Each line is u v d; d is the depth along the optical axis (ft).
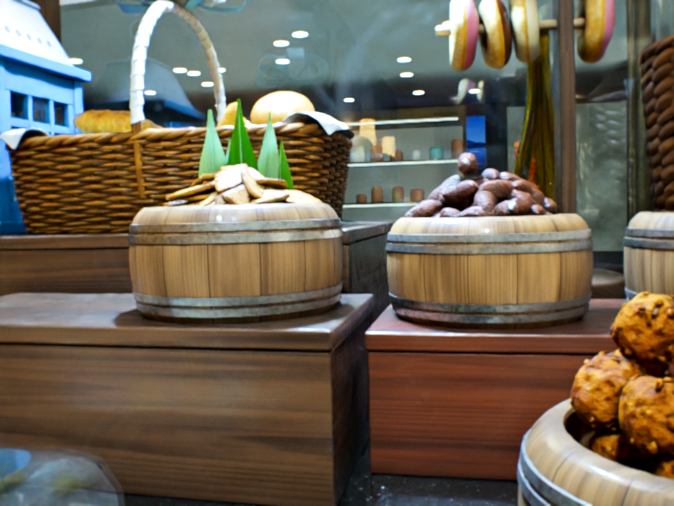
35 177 2.479
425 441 1.694
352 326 1.723
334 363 1.528
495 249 1.641
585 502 0.859
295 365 1.510
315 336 1.488
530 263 1.643
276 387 1.524
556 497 0.903
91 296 2.222
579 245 1.709
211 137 2.047
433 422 1.686
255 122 2.613
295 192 1.774
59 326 1.632
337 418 1.557
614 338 1.038
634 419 0.885
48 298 2.194
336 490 1.532
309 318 1.645
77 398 1.641
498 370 1.641
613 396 0.976
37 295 2.289
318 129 2.325
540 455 0.983
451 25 2.416
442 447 1.685
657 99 2.487
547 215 1.794
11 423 1.690
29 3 3.096
